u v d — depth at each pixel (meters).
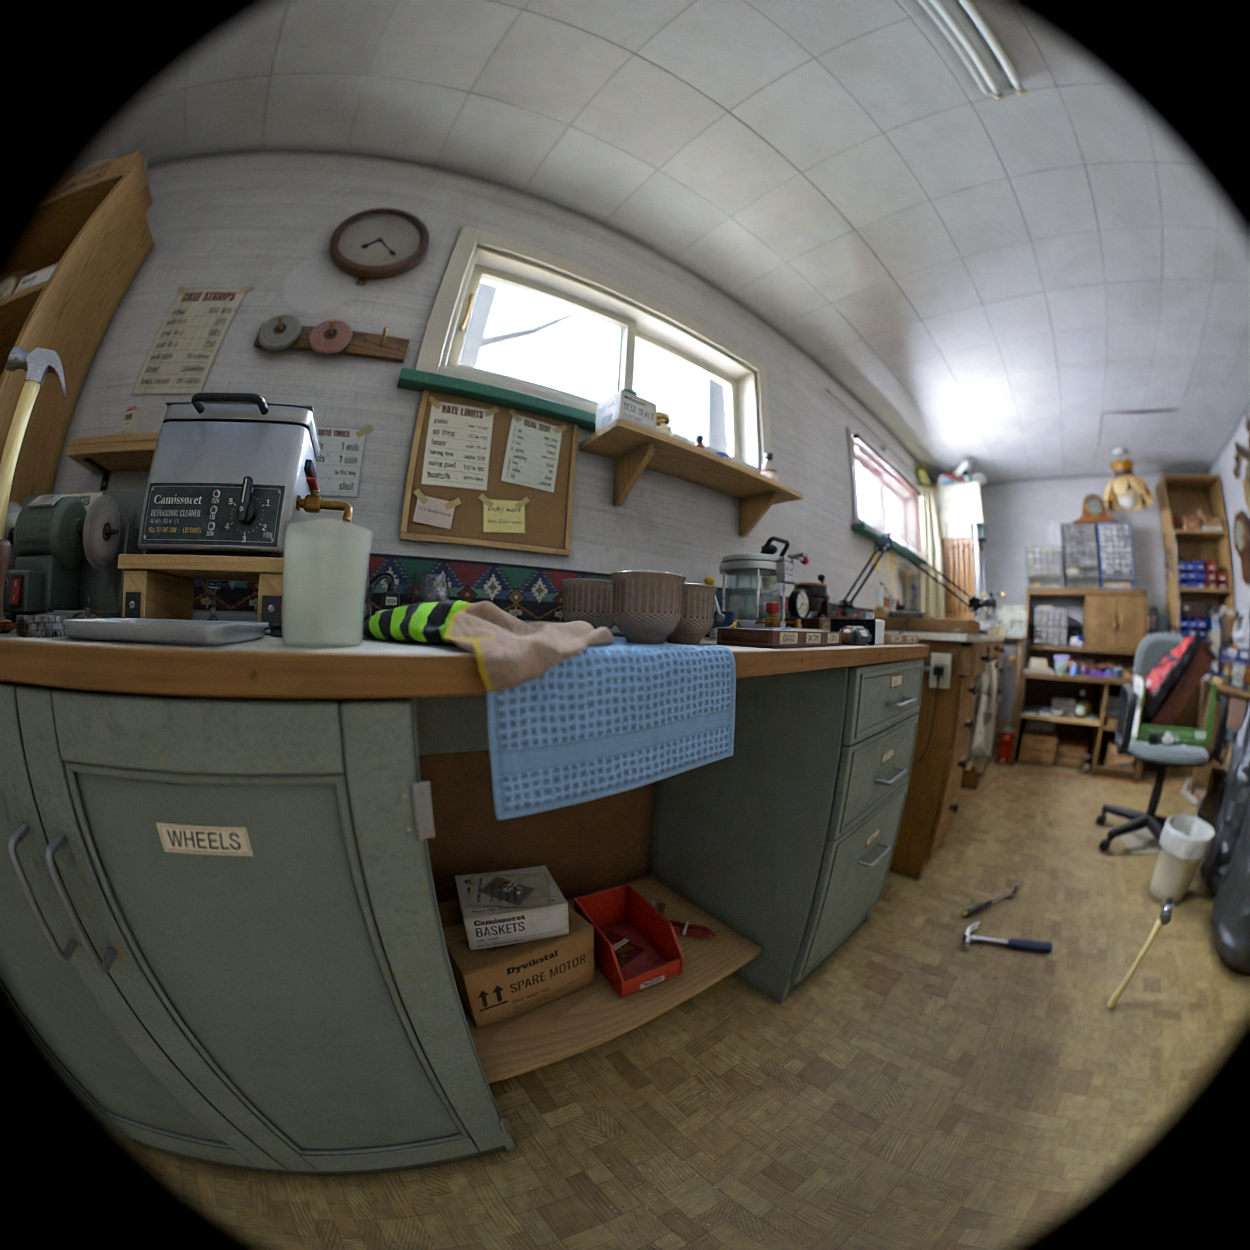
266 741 0.217
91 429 0.277
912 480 2.565
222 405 0.306
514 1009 0.561
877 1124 0.303
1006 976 0.561
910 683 0.898
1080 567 1.990
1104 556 1.753
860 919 0.886
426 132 0.499
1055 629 2.124
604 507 1.065
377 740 0.268
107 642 0.143
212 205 0.283
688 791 1.035
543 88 0.429
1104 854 0.844
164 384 0.390
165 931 0.132
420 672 0.283
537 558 0.963
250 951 0.185
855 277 1.098
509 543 0.905
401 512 0.773
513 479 0.904
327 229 0.534
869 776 0.772
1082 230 0.356
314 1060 0.187
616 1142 0.355
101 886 0.094
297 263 0.519
